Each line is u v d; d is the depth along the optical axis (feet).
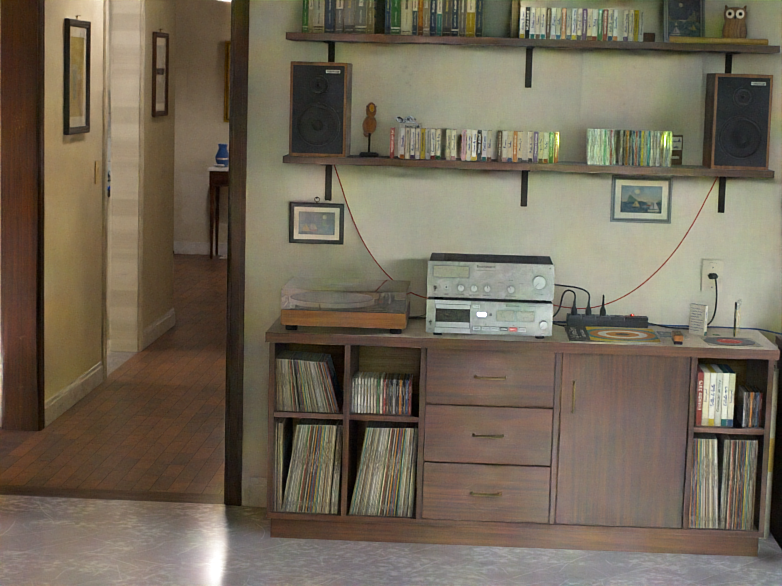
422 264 19.817
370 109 18.939
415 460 18.677
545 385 18.398
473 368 18.417
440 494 18.623
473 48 19.454
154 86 31.705
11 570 17.388
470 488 18.595
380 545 18.735
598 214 19.626
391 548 18.626
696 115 19.414
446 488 18.610
